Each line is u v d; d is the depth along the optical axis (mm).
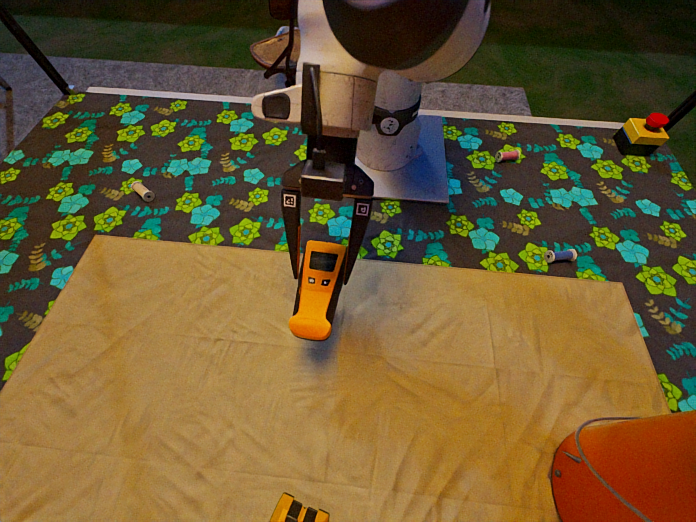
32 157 714
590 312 533
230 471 419
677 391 472
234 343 504
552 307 537
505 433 442
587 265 580
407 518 395
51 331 512
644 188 676
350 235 389
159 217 631
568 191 670
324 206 647
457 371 484
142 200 653
